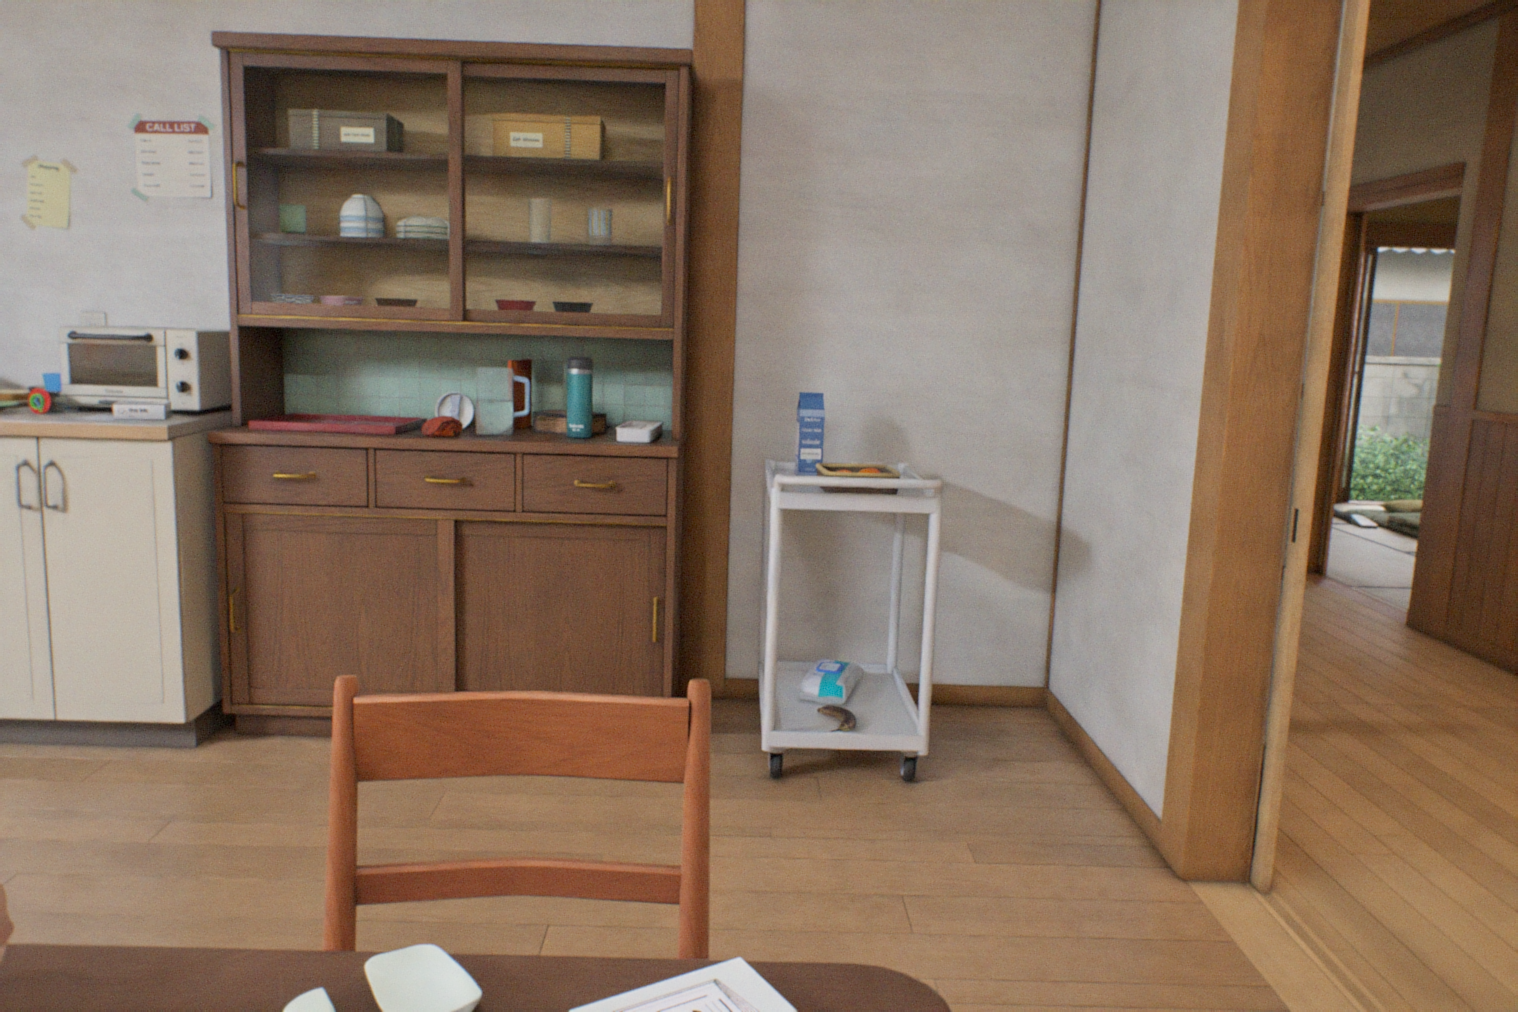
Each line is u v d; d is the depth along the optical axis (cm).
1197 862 250.7
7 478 288.5
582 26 330.8
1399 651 444.5
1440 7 445.6
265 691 314.3
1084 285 338.1
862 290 343.5
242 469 303.8
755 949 218.4
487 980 77.2
